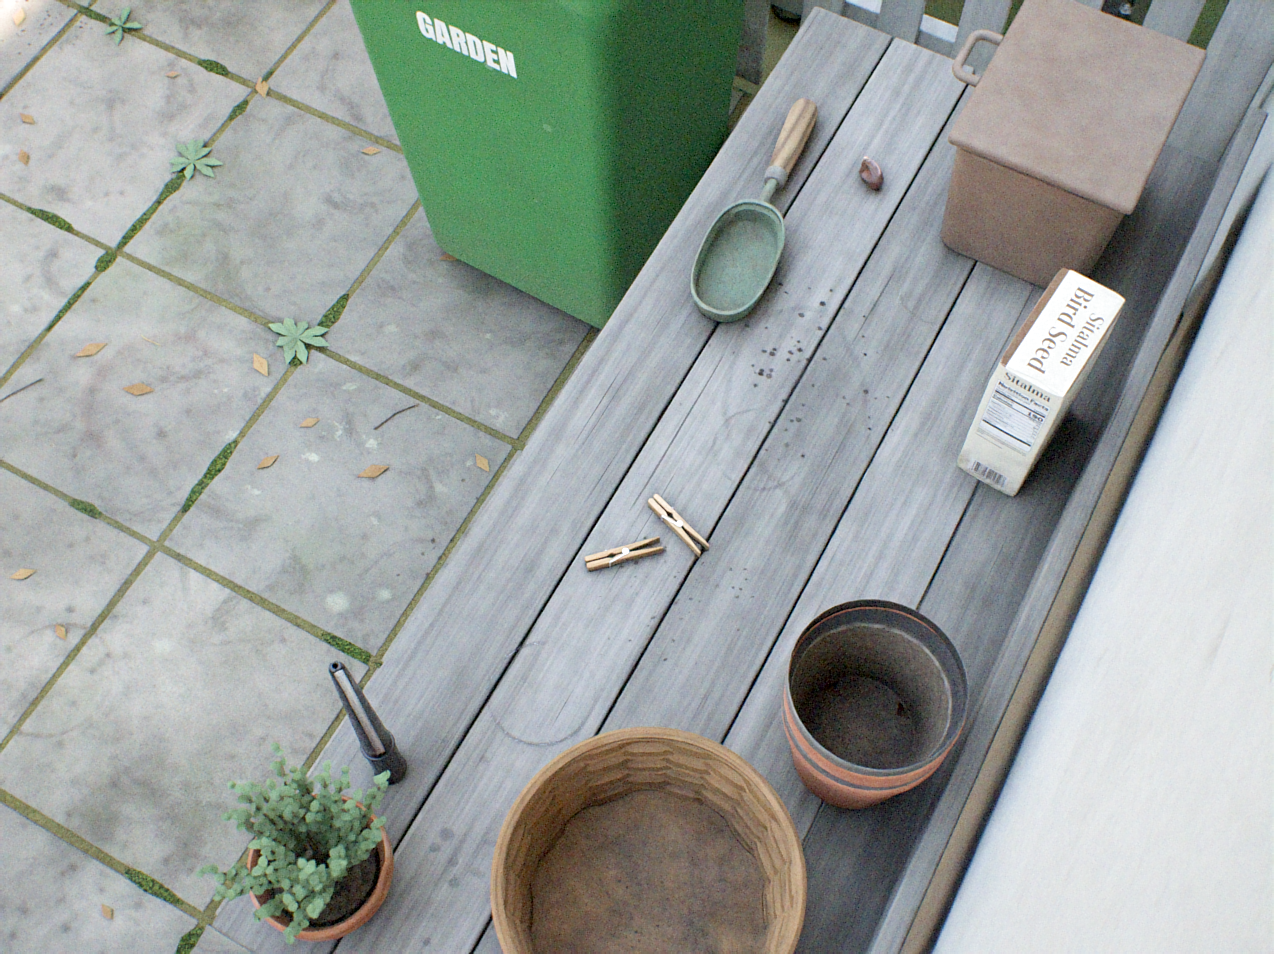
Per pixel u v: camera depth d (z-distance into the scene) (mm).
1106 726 801
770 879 1171
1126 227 1515
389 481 2289
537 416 2348
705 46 2046
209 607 2188
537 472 1376
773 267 1448
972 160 1364
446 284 2463
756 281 1476
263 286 2458
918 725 1198
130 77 2667
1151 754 637
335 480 2289
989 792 1268
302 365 2385
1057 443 1396
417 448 2317
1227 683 543
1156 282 1484
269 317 2429
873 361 1437
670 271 1484
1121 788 660
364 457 2308
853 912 1192
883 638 1171
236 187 2553
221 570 2216
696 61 2043
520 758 1248
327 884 1050
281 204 2537
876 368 1433
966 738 1170
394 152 2593
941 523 1355
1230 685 537
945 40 2346
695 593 1321
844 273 1485
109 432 2325
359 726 1107
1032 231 1407
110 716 2109
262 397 2358
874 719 1211
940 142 1566
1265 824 429
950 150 1561
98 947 1961
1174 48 1398
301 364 2386
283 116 2628
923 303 1469
